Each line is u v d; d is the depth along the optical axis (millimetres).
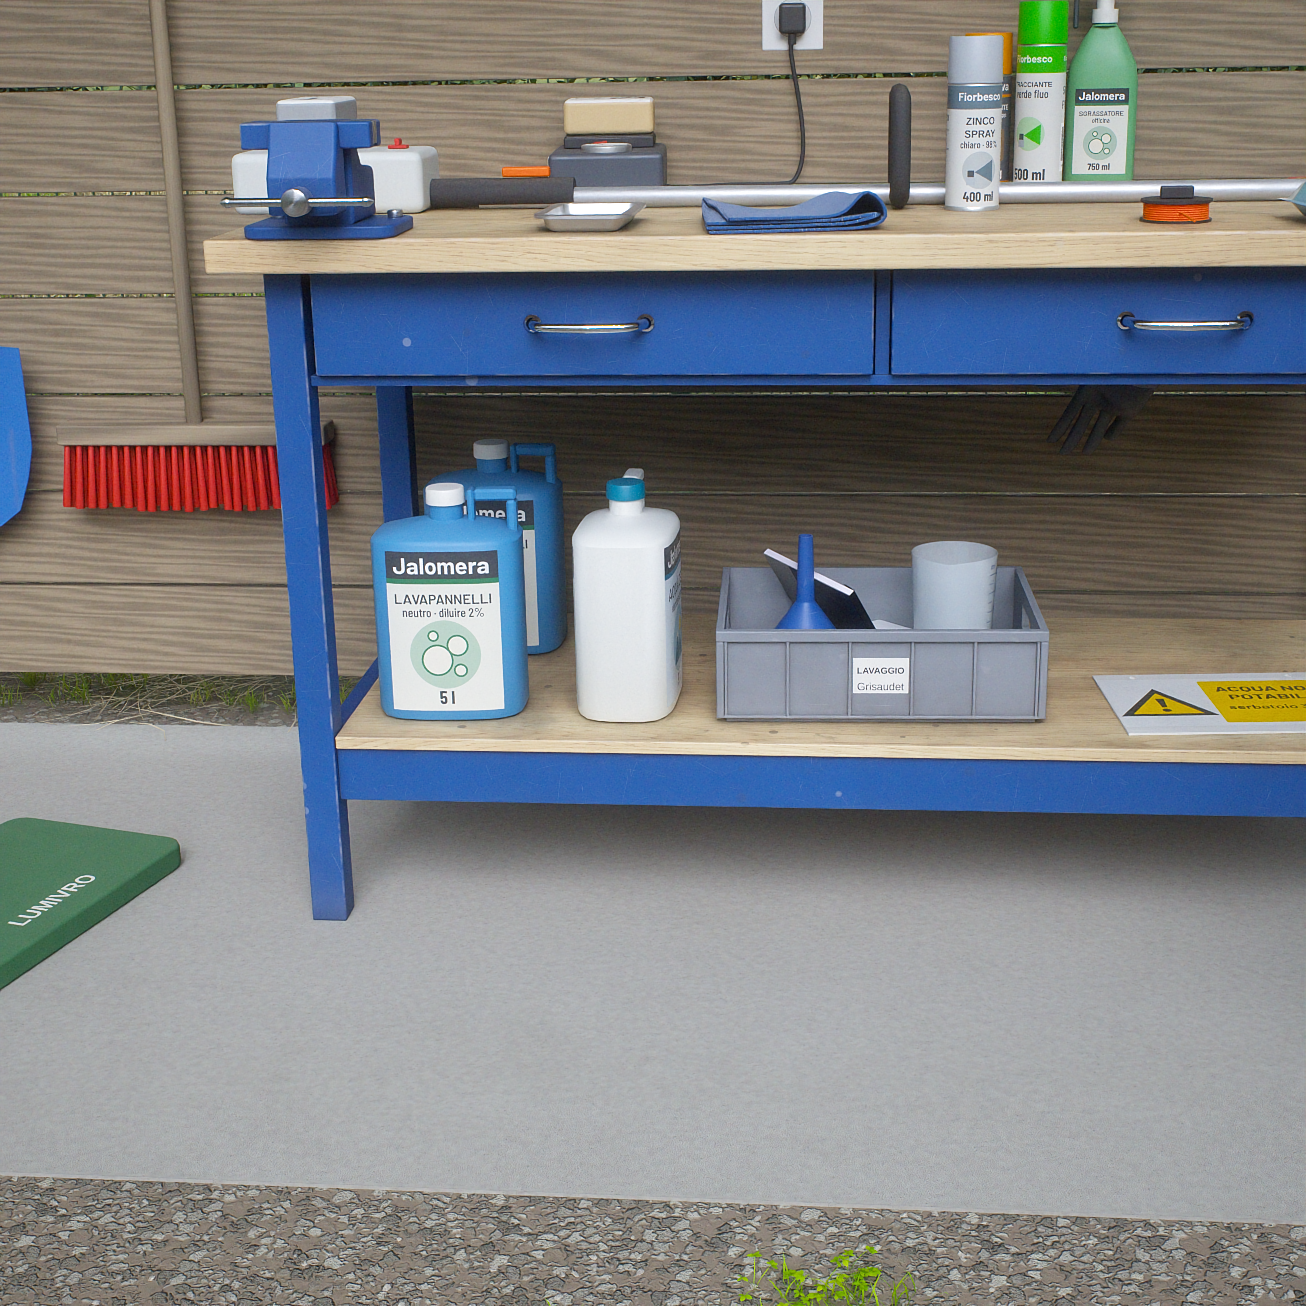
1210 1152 1977
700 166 2796
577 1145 2011
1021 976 2344
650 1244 1853
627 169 2583
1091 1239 1847
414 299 2271
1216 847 2691
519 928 2493
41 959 2424
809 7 2717
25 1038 2246
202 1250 1858
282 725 3242
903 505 2914
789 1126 2038
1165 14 2677
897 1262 1819
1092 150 2651
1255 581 2898
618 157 2580
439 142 2820
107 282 2928
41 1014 2300
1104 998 2288
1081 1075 2124
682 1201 1919
